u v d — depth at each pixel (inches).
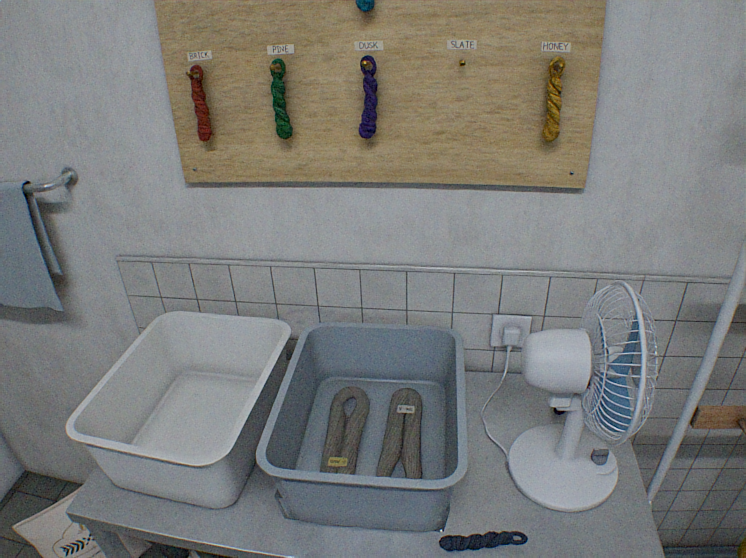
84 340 53.91
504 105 34.61
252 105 37.27
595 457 35.29
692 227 37.35
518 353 45.59
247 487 36.59
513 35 32.14
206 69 36.30
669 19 30.34
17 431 66.54
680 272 39.42
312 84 35.87
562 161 35.92
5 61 38.56
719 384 44.10
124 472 34.39
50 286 45.91
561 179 36.61
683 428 37.39
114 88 38.68
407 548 31.84
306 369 41.40
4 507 65.72
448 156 37.11
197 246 45.21
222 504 34.46
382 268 43.11
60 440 65.29
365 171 38.66
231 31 34.64
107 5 35.27
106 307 50.79
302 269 44.48
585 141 34.91
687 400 36.44
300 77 35.72
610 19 31.10
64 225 46.35
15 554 59.19
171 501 35.40
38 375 58.75
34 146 42.42
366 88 34.14
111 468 34.50
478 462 37.82
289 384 37.04
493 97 34.46
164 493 34.94
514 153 36.22
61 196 44.72
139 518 34.01
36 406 62.27
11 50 37.99
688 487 51.71
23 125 41.48
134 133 40.48
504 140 35.86
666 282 39.82
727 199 35.71
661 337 42.51
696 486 51.49
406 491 29.90
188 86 37.14
